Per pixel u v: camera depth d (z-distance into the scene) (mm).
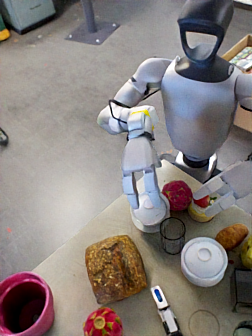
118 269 776
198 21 685
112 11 3648
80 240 929
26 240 1866
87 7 3143
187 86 842
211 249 773
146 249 887
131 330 760
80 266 878
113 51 3092
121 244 826
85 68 2958
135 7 3645
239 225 848
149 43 3109
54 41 3355
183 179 1026
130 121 776
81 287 840
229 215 925
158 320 767
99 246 828
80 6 3833
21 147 2377
